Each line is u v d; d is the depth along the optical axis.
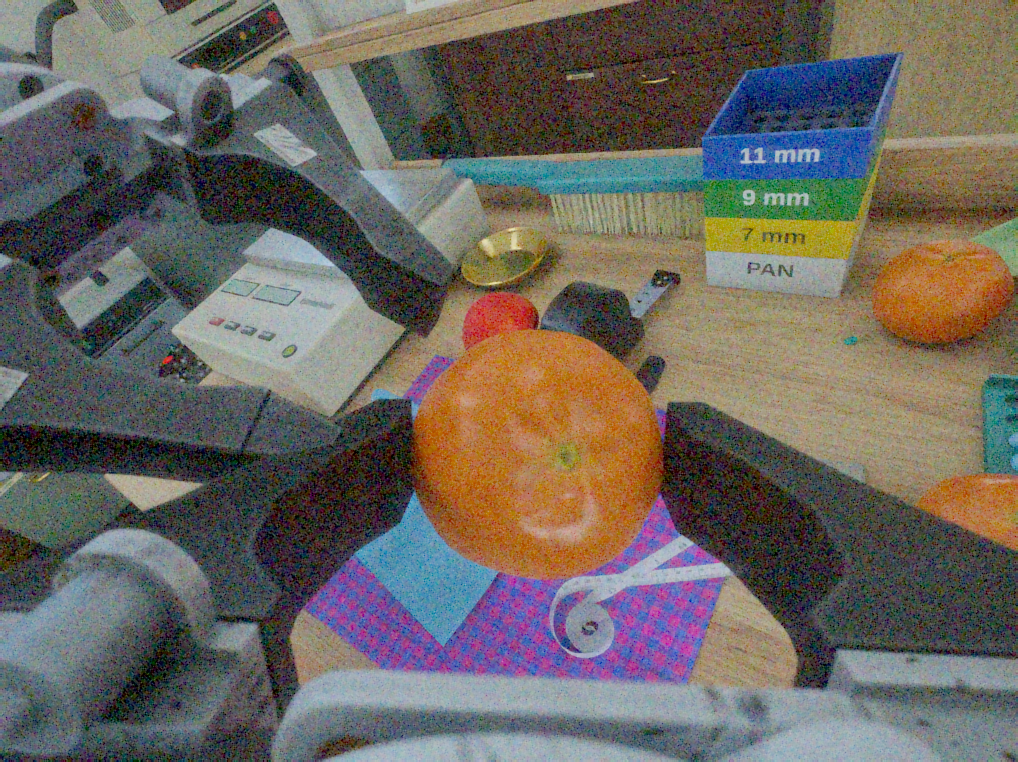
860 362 0.327
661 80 1.655
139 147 0.153
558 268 0.495
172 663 0.060
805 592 0.085
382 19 0.500
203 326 0.507
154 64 0.133
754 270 0.382
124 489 0.498
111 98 1.833
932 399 0.297
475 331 0.380
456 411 0.112
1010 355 0.283
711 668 0.249
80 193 0.130
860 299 0.358
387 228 0.142
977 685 0.053
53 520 1.504
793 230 0.344
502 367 0.113
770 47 1.475
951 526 0.077
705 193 0.356
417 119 2.929
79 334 0.128
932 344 0.319
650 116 1.804
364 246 0.143
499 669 0.279
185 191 0.150
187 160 0.139
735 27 1.482
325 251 0.161
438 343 0.482
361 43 0.461
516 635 0.287
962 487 0.221
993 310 0.285
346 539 0.111
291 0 0.534
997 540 0.204
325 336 0.428
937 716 0.052
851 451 0.294
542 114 2.018
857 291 0.363
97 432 0.098
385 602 0.327
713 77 1.609
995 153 0.344
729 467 0.103
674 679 0.250
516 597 0.301
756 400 0.334
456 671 0.286
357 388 0.471
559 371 0.112
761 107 0.378
